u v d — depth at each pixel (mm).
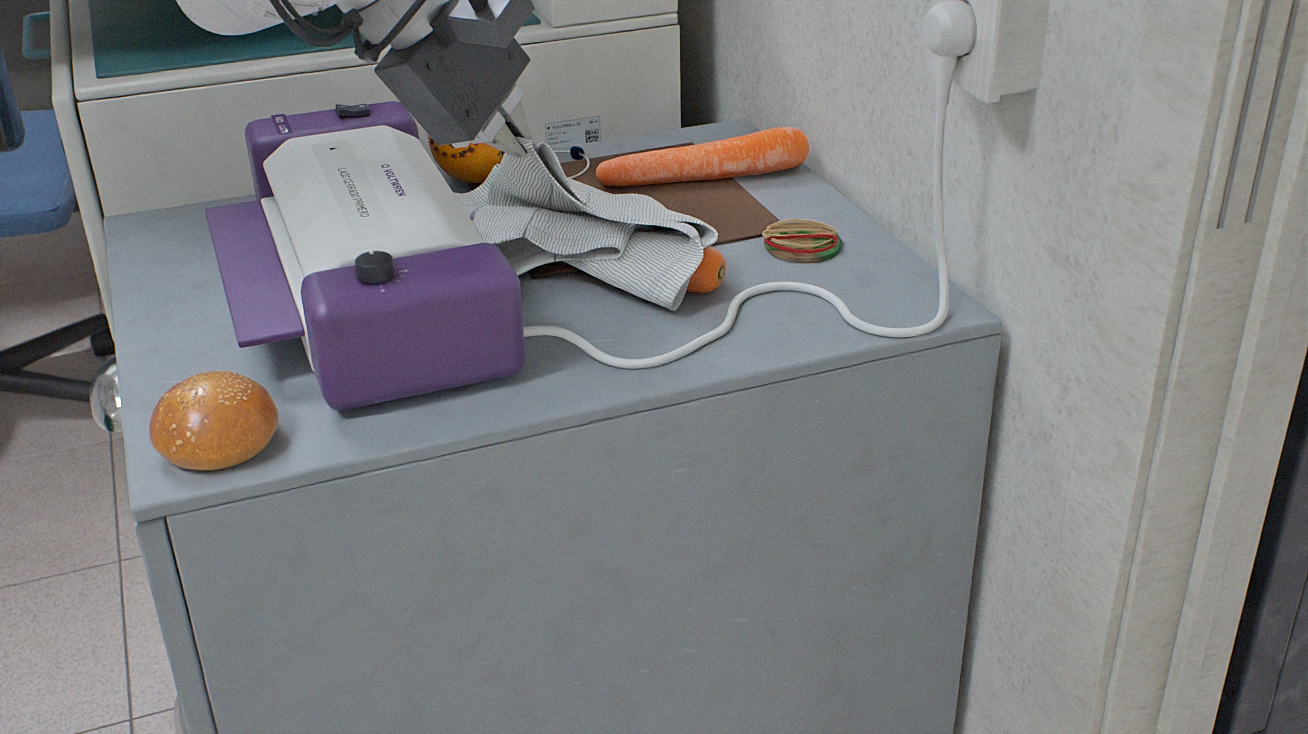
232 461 873
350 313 889
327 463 885
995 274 1054
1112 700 1022
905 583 1128
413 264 932
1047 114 953
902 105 1136
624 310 1056
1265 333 875
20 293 2696
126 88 1257
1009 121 997
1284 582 1202
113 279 1119
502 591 981
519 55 1049
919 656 1177
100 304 2654
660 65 1431
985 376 1051
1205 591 979
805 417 1006
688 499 1003
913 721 1215
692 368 979
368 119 1175
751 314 1046
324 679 961
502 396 951
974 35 943
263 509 880
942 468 1081
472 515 941
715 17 1469
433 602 964
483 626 990
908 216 1162
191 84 1275
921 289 1076
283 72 1300
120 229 1203
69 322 2589
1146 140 846
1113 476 945
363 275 904
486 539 955
